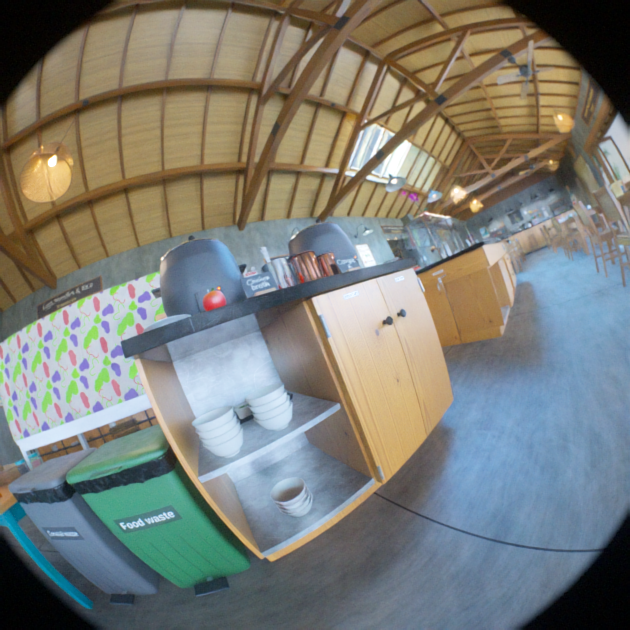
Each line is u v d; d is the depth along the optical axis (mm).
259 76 1584
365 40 1227
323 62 934
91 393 663
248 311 479
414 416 708
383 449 610
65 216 1435
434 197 3037
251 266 3673
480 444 592
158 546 277
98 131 989
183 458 386
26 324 1376
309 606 205
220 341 819
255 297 494
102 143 1166
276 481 780
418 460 721
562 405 400
